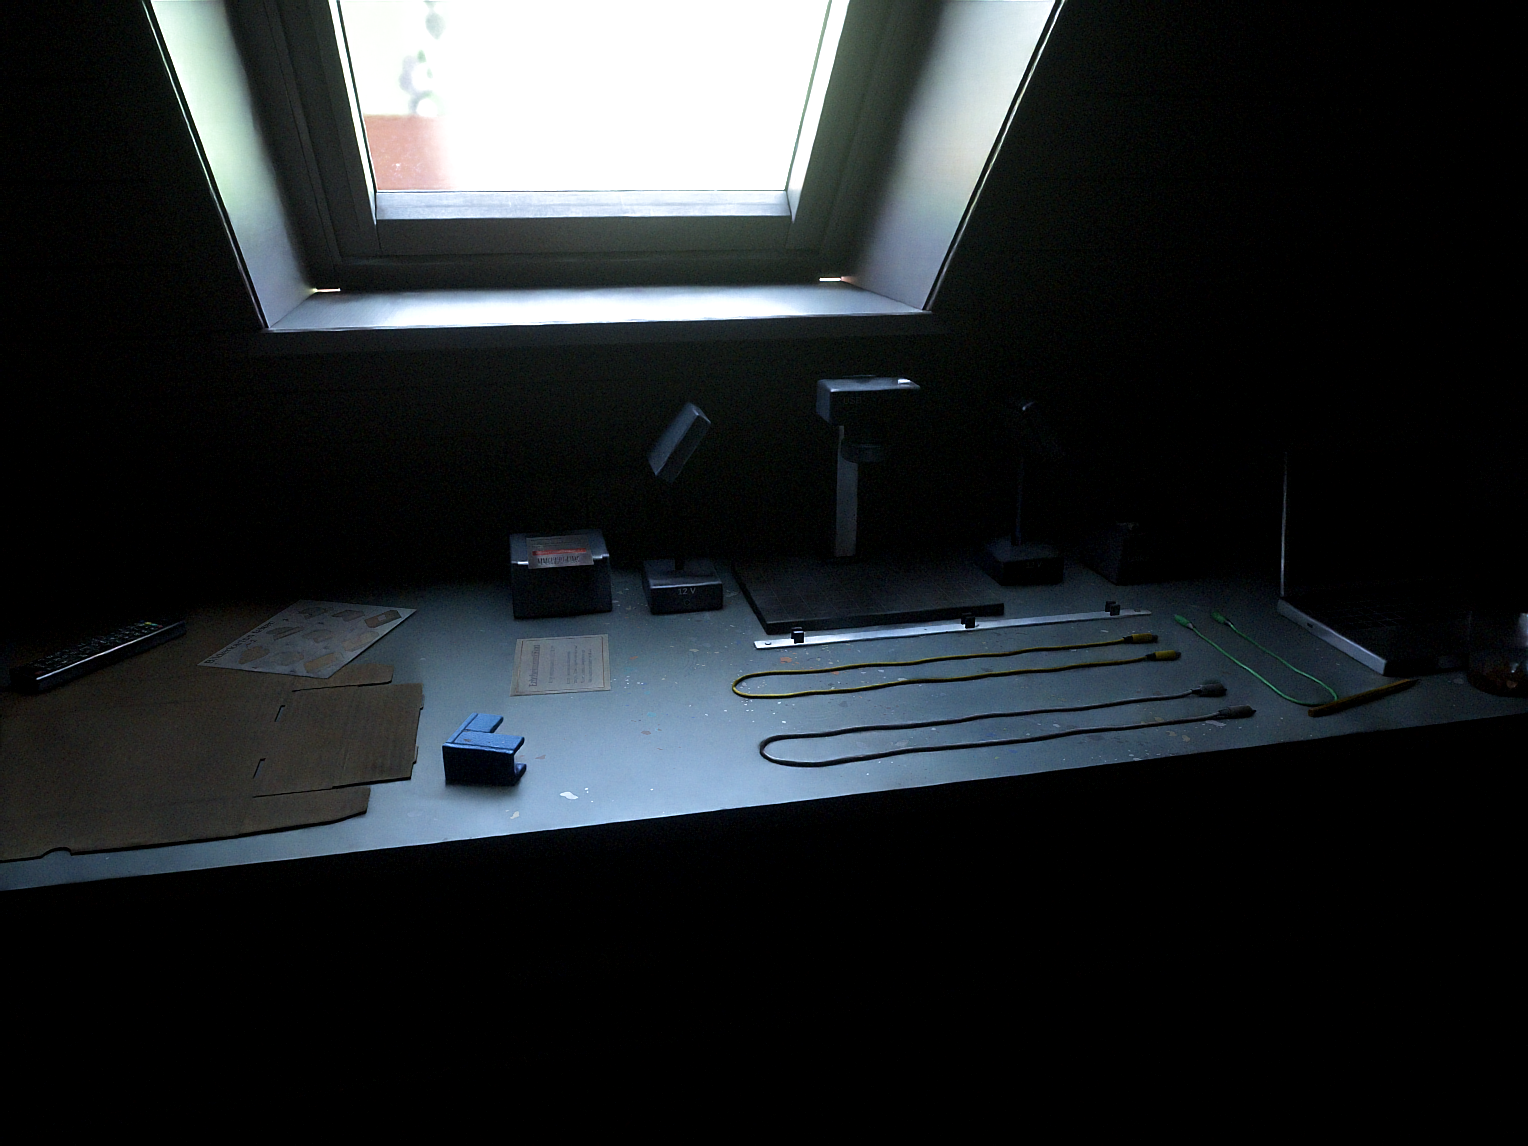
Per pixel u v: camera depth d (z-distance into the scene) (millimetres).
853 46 1335
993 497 1781
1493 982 1380
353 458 1499
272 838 929
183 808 965
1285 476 1363
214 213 1067
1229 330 1548
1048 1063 1760
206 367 1286
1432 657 1234
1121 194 1263
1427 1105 1662
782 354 1439
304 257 1489
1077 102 1128
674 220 1576
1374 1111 1667
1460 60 1152
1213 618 1378
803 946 1383
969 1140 1620
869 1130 1637
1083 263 1365
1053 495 1803
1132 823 1640
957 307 1385
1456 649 1249
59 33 889
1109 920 1431
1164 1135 1628
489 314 1342
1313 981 1901
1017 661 1263
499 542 1631
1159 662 1262
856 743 1086
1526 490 2012
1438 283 1521
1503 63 1165
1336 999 1846
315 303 1440
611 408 1489
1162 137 1191
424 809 973
